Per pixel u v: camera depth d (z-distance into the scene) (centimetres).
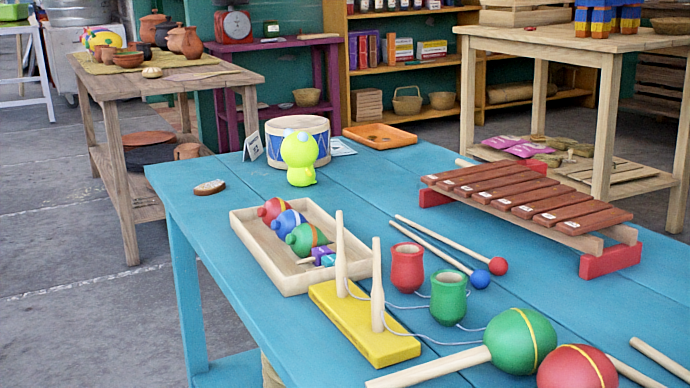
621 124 480.7
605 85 250.8
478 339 80.0
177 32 339.3
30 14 986.3
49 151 464.4
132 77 287.2
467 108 334.9
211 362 173.1
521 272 96.5
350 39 434.2
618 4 258.5
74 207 351.4
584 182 280.1
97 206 351.6
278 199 113.1
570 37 268.3
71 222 330.4
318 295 88.2
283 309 88.6
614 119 254.6
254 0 423.9
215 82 268.8
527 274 95.8
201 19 412.7
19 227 326.3
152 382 199.6
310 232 100.4
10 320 238.6
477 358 71.0
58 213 343.4
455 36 497.6
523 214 99.9
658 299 87.6
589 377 62.2
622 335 79.6
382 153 159.3
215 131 436.6
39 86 736.4
